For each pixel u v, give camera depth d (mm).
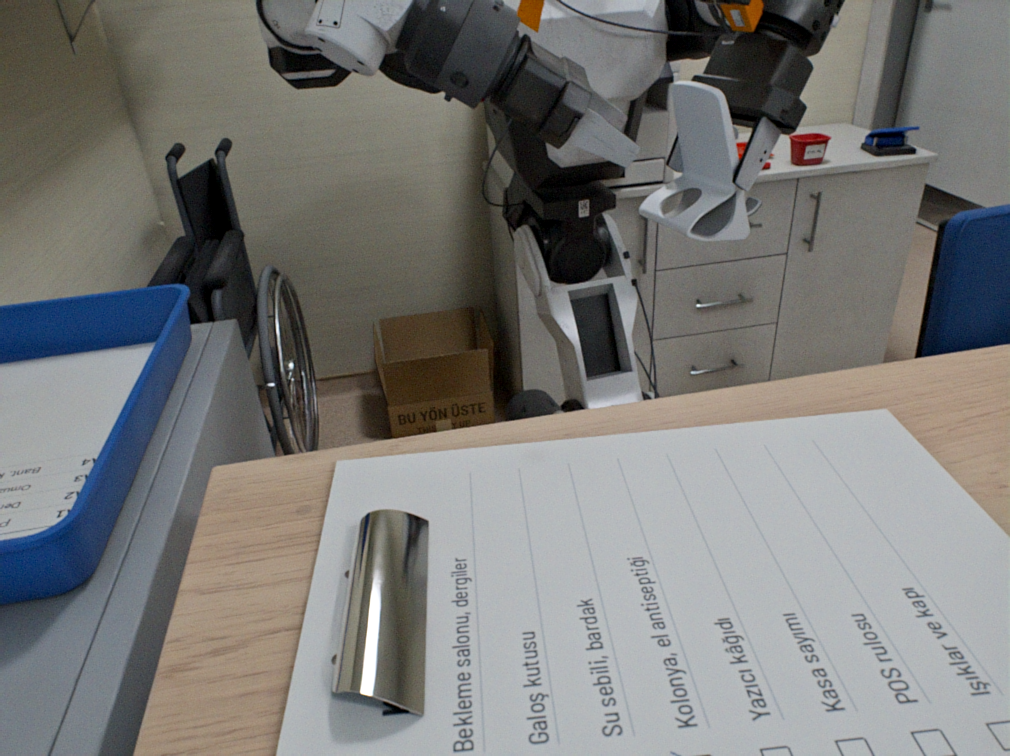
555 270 1259
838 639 269
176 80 1962
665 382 2217
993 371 426
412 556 311
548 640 276
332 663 273
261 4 740
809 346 2246
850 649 265
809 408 405
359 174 2173
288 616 300
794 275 2107
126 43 1899
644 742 239
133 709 359
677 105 675
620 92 1081
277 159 2110
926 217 3534
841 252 2096
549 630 280
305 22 677
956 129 3269
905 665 257
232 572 324
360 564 299
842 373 434
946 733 235
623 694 255
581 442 384
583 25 1014
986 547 303
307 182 2158
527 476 362
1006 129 3007
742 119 684
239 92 2005
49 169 1459
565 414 415
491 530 330
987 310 1095
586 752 237
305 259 2273
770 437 377
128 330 656
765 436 378
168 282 1596
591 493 348
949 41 3234
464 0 586
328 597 302
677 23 1118
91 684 349
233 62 1965
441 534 330
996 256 1052
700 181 706
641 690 256
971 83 3149
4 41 1350
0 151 1281
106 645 369
